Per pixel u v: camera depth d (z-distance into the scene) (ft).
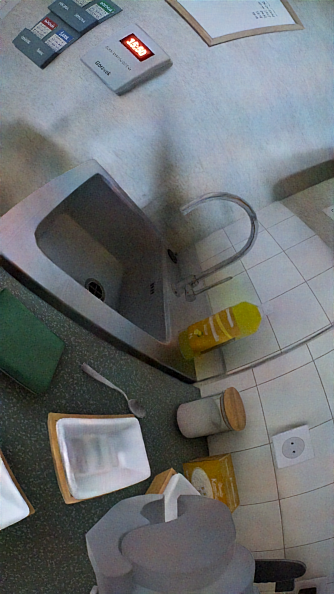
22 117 1.112
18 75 0.606
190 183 2.290
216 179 2.261
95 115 1.433
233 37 0.658
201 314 2.116
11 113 0.992
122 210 2.270
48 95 1.024
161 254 2.529
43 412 0.530
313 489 0.674
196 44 0.804
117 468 0.577
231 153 1.984
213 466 0.892
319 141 1.673
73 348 0.808
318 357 1.236
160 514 0.272
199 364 1.800
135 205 2.353
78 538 0.265
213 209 2.591
